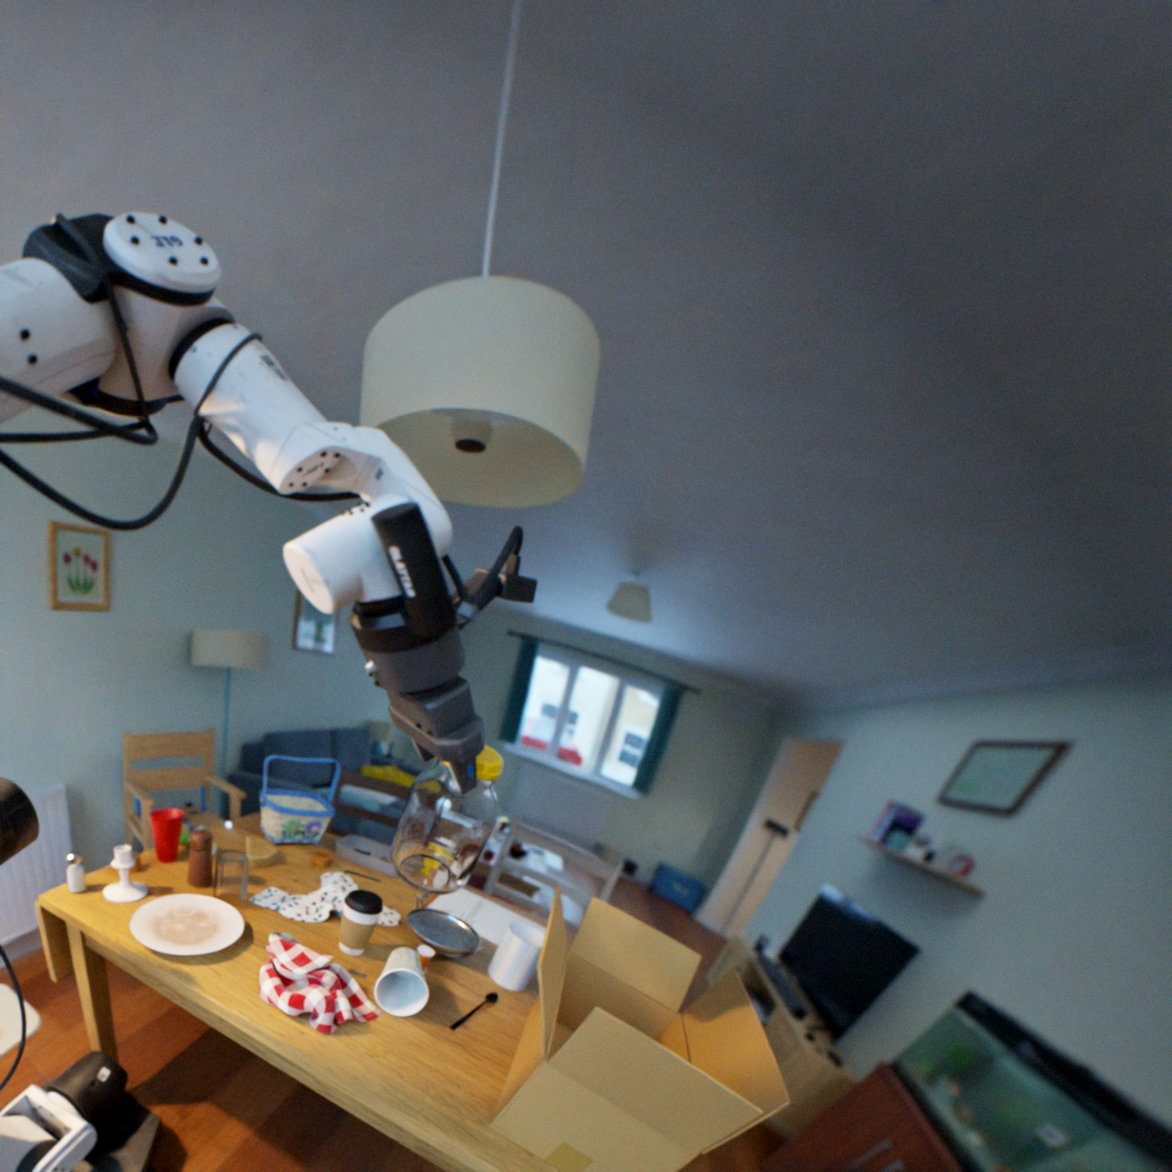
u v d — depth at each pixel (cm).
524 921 88.0
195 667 186.3
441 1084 52.2
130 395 15.5
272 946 66.3
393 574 21.9
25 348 8.8
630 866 336.1
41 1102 95.3
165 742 167.8
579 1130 37.6
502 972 67.6
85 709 158.3
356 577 22.2
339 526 20.0
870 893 78.6
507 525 133.3
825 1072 81.4
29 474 15.4
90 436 16.9
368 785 145.1
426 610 21.9
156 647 164.8
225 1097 139.3
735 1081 27.0
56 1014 166.1
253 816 129.6
